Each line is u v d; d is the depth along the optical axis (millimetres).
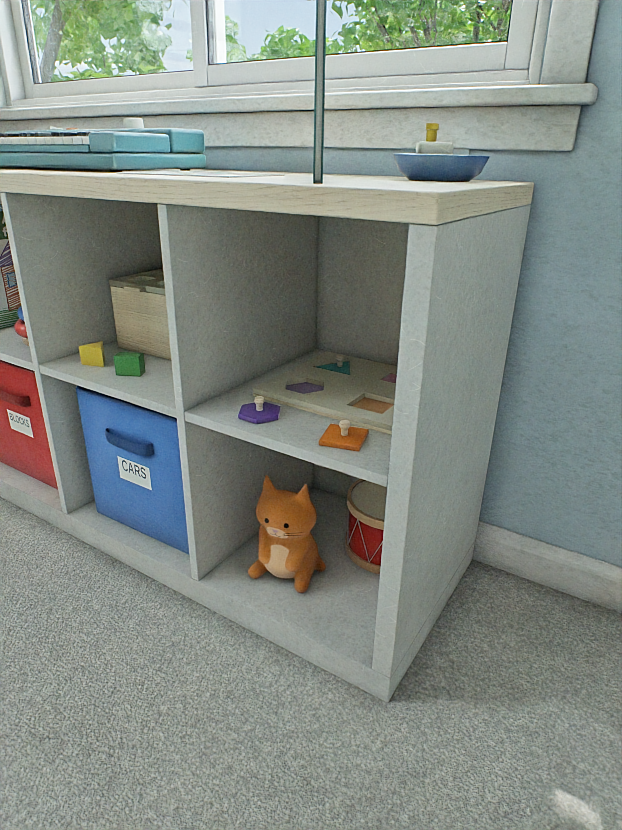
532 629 932
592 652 889
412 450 631
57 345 1010
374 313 1007
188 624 929
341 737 752
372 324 1017
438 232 535
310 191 584
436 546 821
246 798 676
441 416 686
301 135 979
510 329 897
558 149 781
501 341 863
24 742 734
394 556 699
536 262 859
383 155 928
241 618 920
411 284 564
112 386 903
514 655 882
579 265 829
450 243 570
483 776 706
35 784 685
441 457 730
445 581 931
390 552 700
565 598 999
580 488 944
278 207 611
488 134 821
